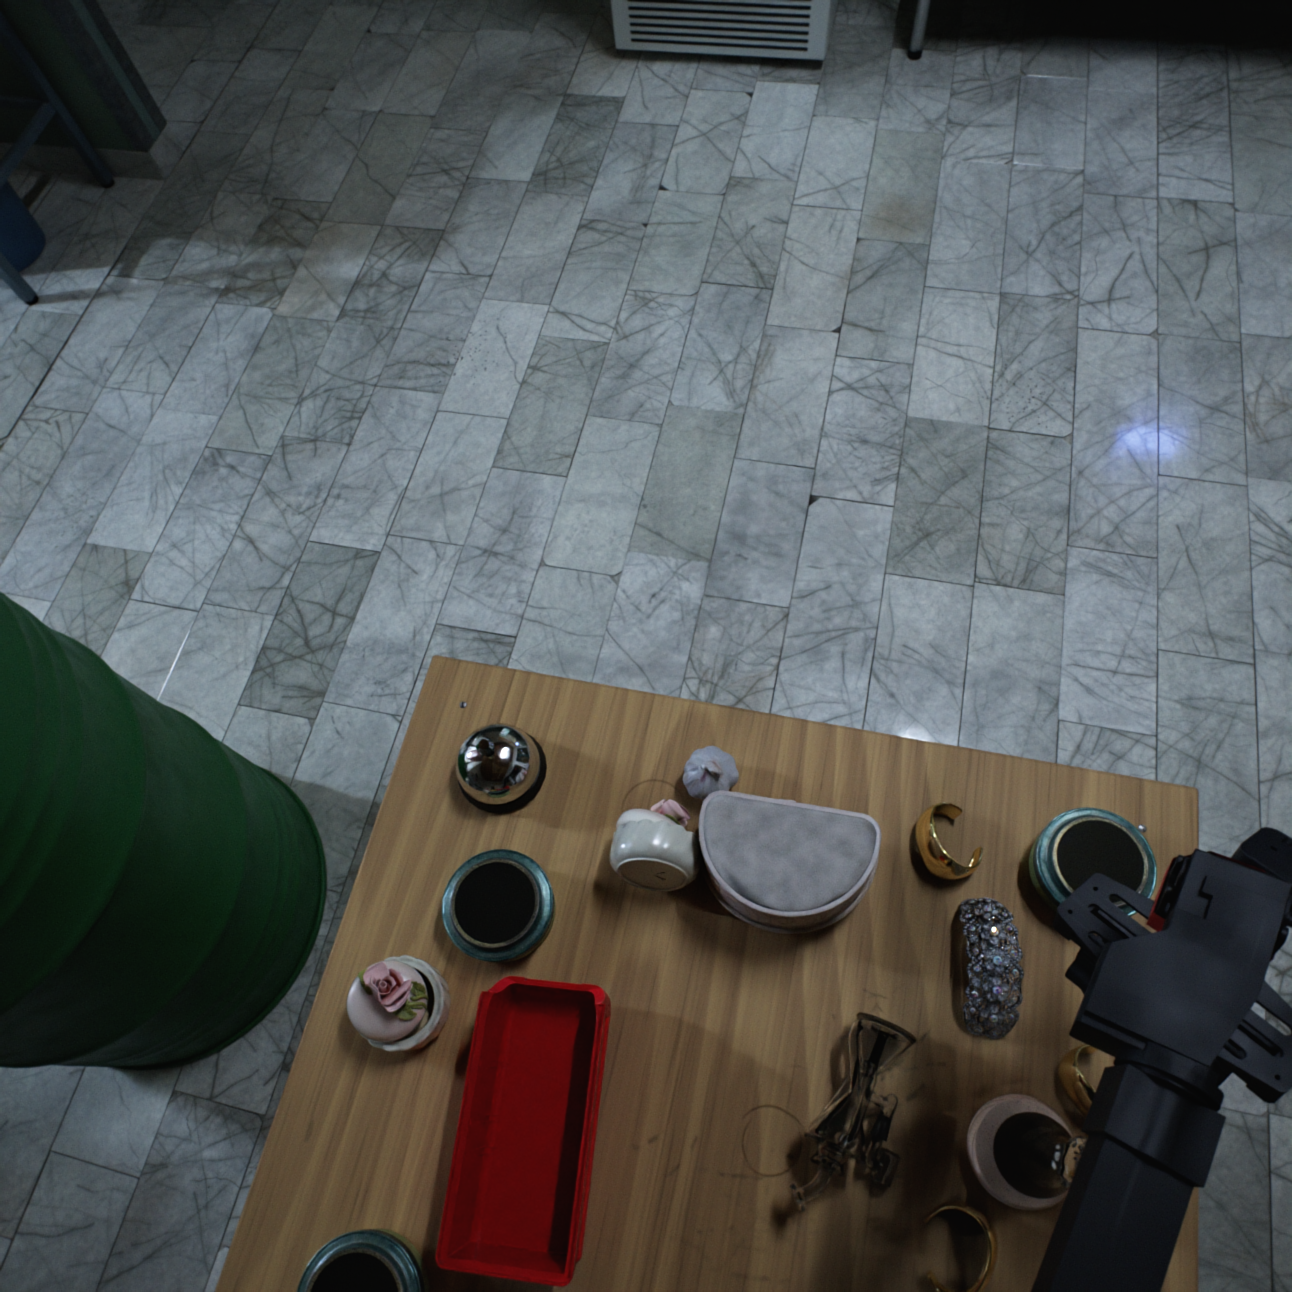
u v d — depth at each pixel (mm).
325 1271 678
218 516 2032
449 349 2175
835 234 2223
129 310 2330
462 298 2241
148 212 2481
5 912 951
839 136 2366
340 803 1729
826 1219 699
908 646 1760
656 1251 700
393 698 1809
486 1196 723
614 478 1979
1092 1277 377
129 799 1112
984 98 2381
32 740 951
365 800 1727
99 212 2500
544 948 801
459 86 2588
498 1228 713
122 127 2394
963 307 2094
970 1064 734
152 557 2001
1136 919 768
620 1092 749
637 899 812
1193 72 2356
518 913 775
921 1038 745
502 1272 644
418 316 2228
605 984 785
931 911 786
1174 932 433
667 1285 690
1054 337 2036
